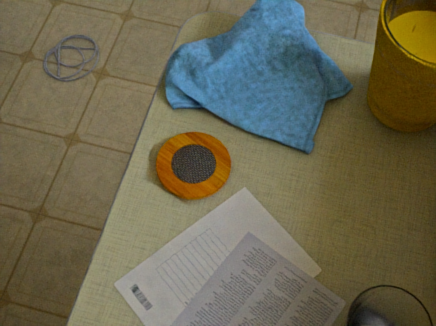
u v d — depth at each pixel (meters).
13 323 1.483
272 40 0.887
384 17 0.756
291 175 0.847
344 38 0.963
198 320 0.748
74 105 1.784
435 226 0.813
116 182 1.667
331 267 0.784
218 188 0.825
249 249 0.793
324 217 0.817
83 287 0.767
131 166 0.850
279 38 0.887
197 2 1.979
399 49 0.732
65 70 1.843
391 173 0.850
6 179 1.667
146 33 1.915
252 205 0.824
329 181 0.843
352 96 0.911
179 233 0.804
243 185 0.838
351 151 0.866
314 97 0.881
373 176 0.848
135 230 0.805
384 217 0.819
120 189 0.833
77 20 1.936
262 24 0.888
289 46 0.886
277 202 0.827
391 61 0.761
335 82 0.904
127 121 1.761
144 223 0.810
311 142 0.857
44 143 1.722
